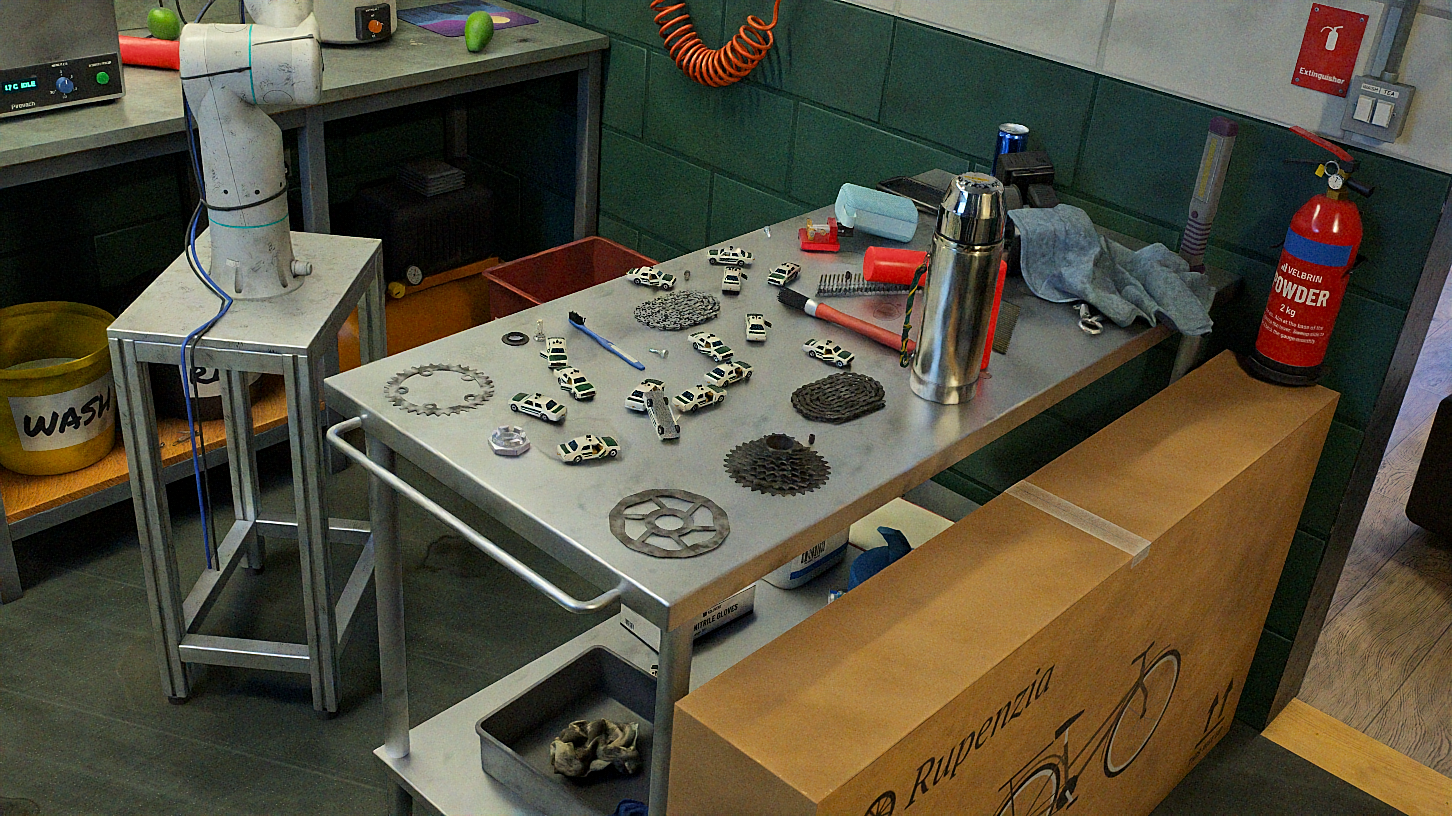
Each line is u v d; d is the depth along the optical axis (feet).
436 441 5.728
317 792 7.788
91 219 10.411
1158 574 6.466
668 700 5.337
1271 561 7.939
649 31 10.560
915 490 9.809
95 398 9.084
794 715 5.043
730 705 5.063
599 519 5.330
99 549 9.549
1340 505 7.991
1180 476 6.723
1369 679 9.386
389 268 10.844
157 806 7.608
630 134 11.068
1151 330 7.232
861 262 7.683
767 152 10.135
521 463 5.632
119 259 10.698
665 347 6.616
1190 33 7.718
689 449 5.827
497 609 9.321
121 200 10.528
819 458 5.811
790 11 9.577
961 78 8.814
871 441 6.000
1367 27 7.080
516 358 6.405
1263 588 8.046
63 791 7.647
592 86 10.996
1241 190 7.804
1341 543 8.375
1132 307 7.175
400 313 10.958
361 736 8.194
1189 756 8.308
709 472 5.683
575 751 7.110
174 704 8.287
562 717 7.528
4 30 7.949
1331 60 7.241
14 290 10.188
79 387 8.929
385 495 6.399
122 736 8.042
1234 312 8.065
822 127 9.709
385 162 12.184
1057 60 8.329
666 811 5.619
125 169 10.457
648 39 10.594
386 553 6.553
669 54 10.499
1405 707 9.159
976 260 5.989
